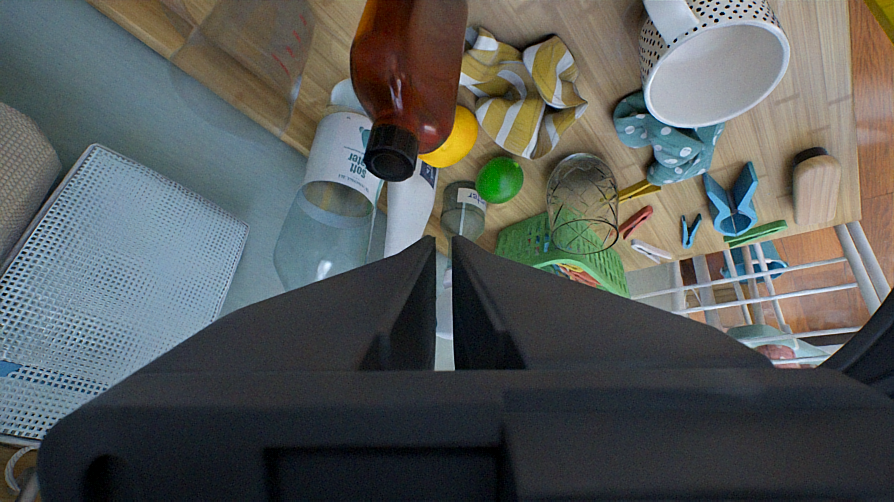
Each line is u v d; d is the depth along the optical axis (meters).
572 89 0.414
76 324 0.280
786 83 0.417
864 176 1.589
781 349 0.710
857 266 0.549
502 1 0.381
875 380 0.106
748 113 0.451
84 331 0.300
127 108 0.385
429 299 0.086
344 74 0.465
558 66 0.397
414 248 0.089
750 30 0.350
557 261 0.562
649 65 0.330
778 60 0.314
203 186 0.420
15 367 0.255
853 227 0.589
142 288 0.334
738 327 1.001
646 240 0.665
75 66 0.362
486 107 0.430
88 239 0.316
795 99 0.431
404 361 0.053
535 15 0.388
